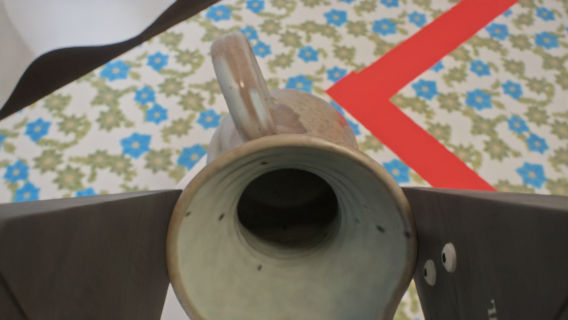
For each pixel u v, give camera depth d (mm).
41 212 62
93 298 78
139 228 103
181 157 324
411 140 342
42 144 322
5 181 306
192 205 119
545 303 61
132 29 370
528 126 356
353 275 139
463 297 91
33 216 60
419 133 346
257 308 138
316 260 153
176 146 328
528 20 414
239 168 122
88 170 314
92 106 340
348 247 144
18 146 320
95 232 80
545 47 399
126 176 314
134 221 100
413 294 286
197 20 389
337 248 149
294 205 235
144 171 316
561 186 331
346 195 138
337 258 147
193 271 127
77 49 803
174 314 265
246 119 139
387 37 393
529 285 65
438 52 387
